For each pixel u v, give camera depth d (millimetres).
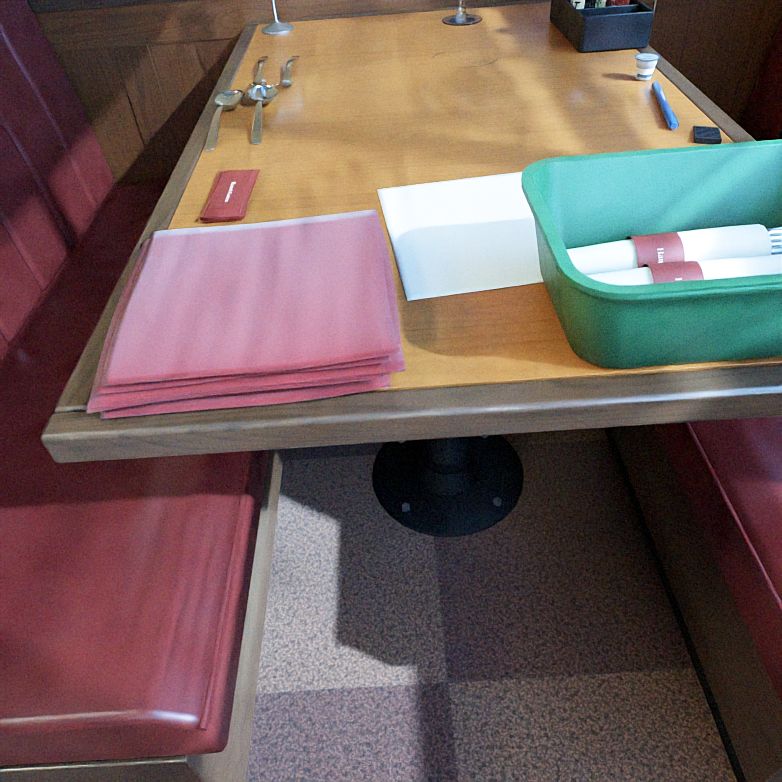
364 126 819
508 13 1170
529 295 531
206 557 719
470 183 683
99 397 442
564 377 458
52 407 911
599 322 418
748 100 1392
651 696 1003
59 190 1212
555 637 1081
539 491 1303
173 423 446
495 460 1354
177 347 457
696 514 829
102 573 700
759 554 696
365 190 688
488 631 1096
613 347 434
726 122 760
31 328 1064
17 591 694
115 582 690
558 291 470
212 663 646
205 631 663
